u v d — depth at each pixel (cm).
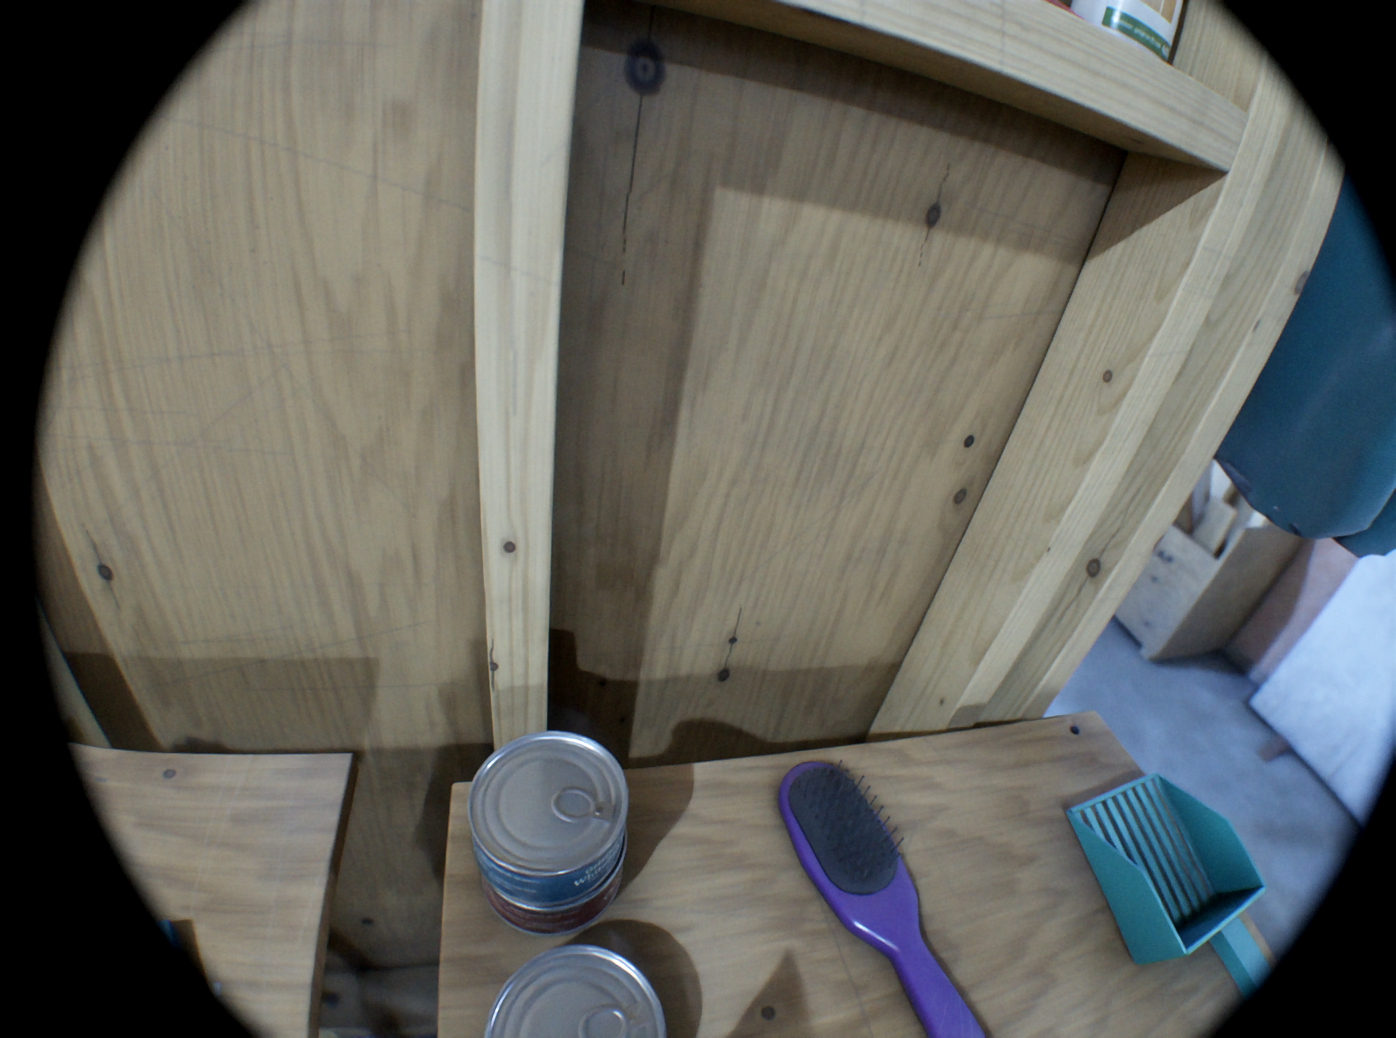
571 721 57.6
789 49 31.1
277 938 25.9
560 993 27.7
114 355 30.3
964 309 42.8
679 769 43.7
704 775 43.6
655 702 59.0
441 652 48.9
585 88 30.0
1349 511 36.9
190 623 41.4
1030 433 48.2
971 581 54.7
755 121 32.9
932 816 44.1
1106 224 40.6
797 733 68.0
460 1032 27.7
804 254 37.9
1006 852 42.4
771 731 66.6
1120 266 39.7
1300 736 155.6
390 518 41.1
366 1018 73.7
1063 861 42.4
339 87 26.9
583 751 35.3
